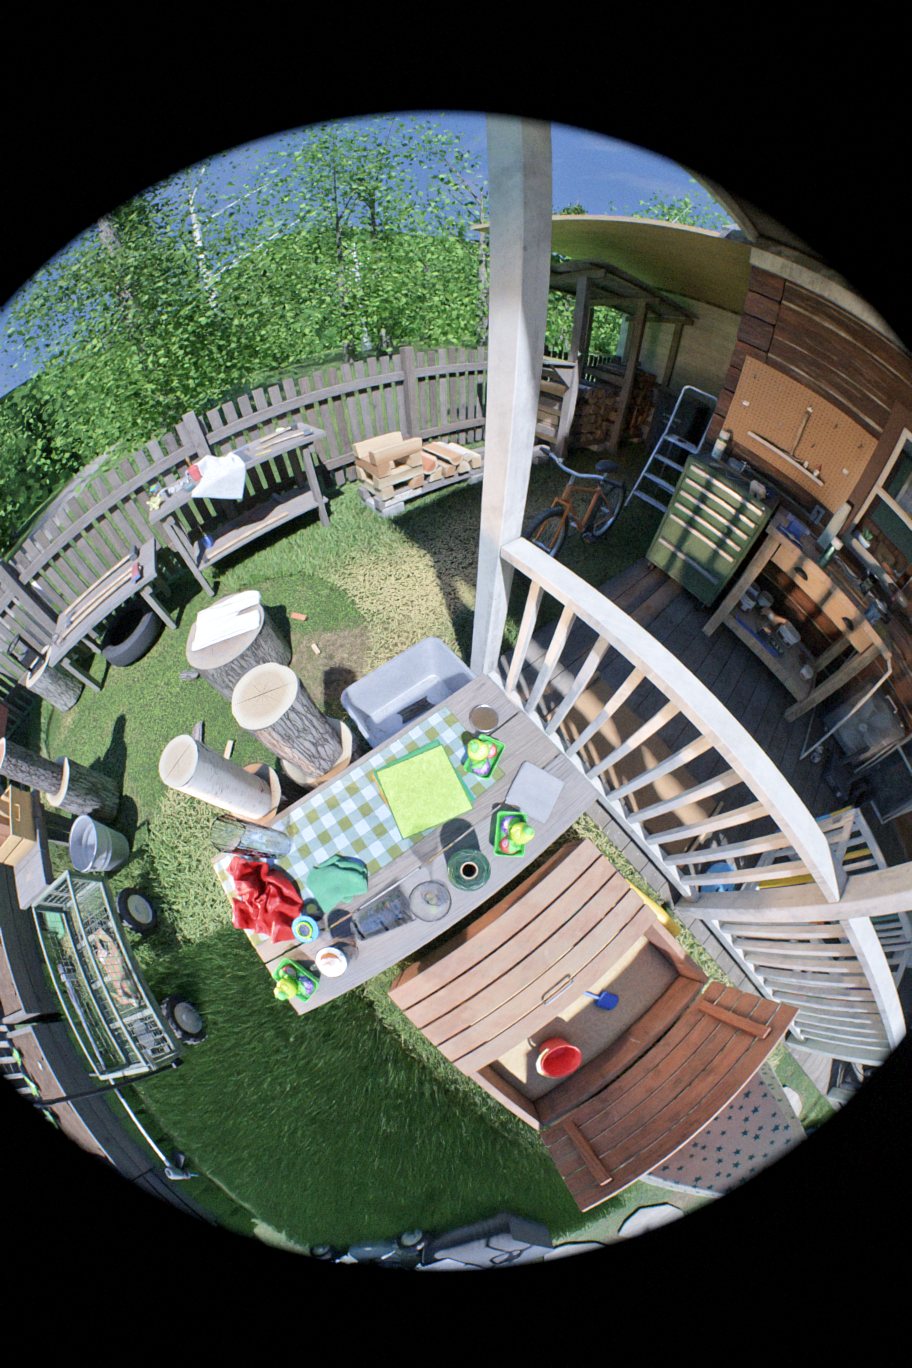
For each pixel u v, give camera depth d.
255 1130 0.486
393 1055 0.841
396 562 2.239
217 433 1.710
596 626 0.784
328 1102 0.694
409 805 0.873
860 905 0.269
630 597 1.988
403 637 1.867
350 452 2.571
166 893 1.155
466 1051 0.719
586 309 1.478
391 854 0.816
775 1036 0.296
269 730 0.748
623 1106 0.437
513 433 0.620
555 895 0.994
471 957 0.905
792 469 1.008
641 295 1.498
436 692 1.685
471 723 0.972
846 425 0.514
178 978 0.895
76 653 1.888
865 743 1.196
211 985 0.936
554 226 0.813
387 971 1.086
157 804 1.432
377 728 1.601
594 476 1.428
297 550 2.317
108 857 1.084
